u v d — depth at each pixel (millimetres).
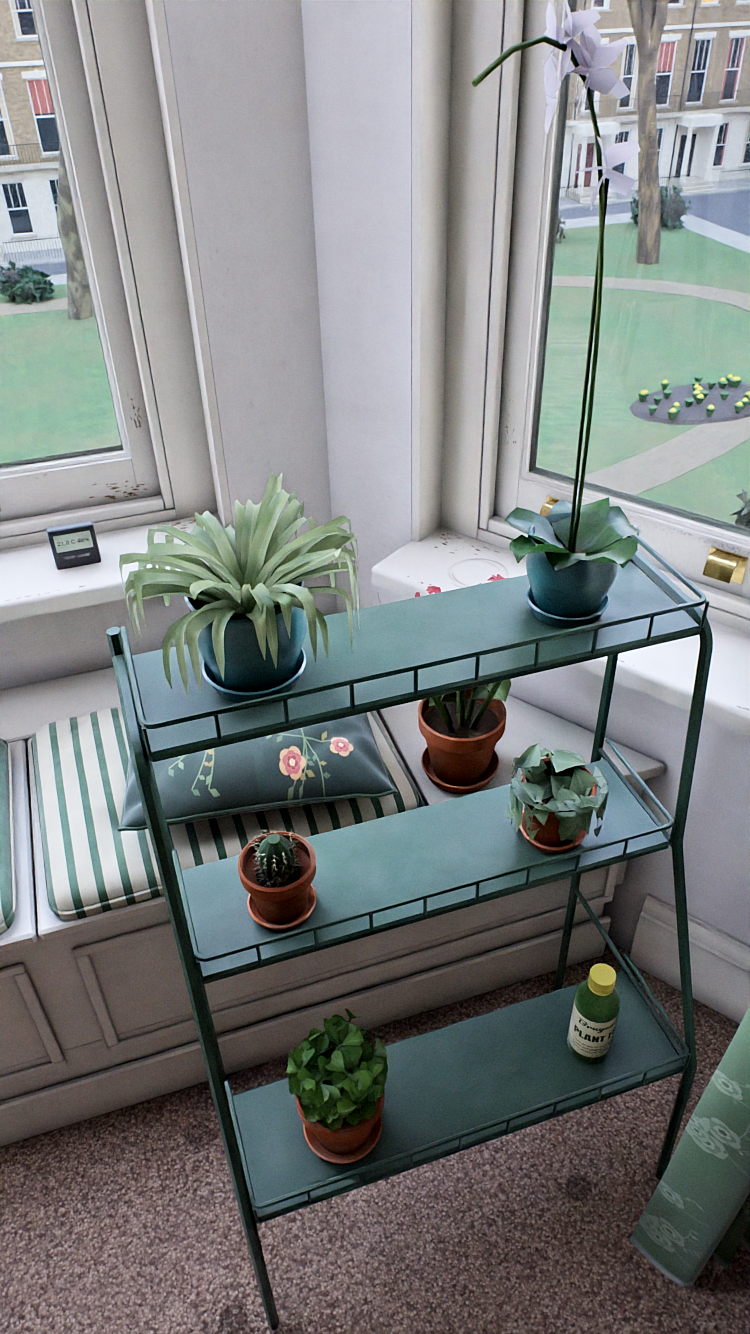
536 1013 1209
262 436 1401
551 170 1113
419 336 1237
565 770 1063
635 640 900
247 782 1154
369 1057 1025
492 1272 1225
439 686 852
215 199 1194
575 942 1546
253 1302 1204
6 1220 1288
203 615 752
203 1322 1188
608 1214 1277
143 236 1247
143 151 1190
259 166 1188
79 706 1469
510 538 1395
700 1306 1189
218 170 1176
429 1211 1285
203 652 808
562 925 1525
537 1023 1198
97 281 1283
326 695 844
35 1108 1338
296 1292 1212
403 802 1241
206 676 842
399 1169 1061
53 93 1150
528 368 1258
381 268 1219
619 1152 1342
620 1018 1201
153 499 1476
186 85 1113
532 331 1228
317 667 877
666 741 1322
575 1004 1113
